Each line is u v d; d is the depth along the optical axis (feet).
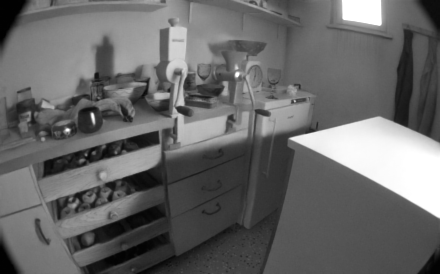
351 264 1.293
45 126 1.730
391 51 4.250
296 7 5.969
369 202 1.174
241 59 2.875
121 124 2.153
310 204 1.634
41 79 2.485
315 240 1.614
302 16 5.943
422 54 3.512
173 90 2.313
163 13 3.645
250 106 3.318
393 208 1.012
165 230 3.146
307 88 6.629
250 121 3.781
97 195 2.756
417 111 3.967
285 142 4.345
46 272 1.738
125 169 2.397
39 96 2.548
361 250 1.222
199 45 4.509
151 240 3.723
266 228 4.712
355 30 4.793
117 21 3.098
